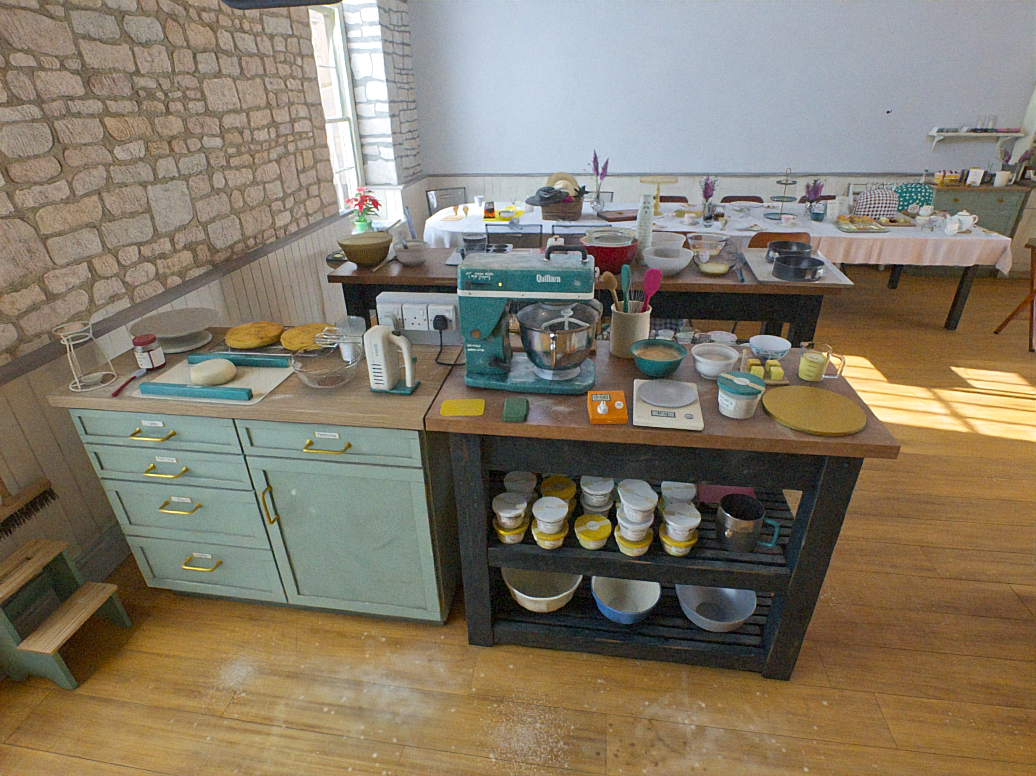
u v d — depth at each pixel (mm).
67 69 2080
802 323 2543
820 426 1400
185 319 1993
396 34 5321
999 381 3600
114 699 1810
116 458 1804
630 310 1852
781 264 2480
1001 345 4095
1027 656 1864
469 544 1743
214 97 2884
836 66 5273
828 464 1426
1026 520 2448
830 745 1631
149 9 2438
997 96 5184
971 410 3289
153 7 2456
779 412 1466
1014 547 2307
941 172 5339
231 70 3006
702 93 5546
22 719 1753
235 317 3065
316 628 2044
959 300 4256
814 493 1487
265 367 1812
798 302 2522
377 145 5394
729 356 1686
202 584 2031
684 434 1413
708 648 1819
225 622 2075
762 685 1805
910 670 1834
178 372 1795
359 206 4712
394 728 1711
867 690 1778
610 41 5459
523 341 1593
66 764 1629
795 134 5587
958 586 2137
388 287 2791
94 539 2238
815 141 5588
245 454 1718
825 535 1527
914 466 2820
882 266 5776
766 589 1653
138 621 2085
